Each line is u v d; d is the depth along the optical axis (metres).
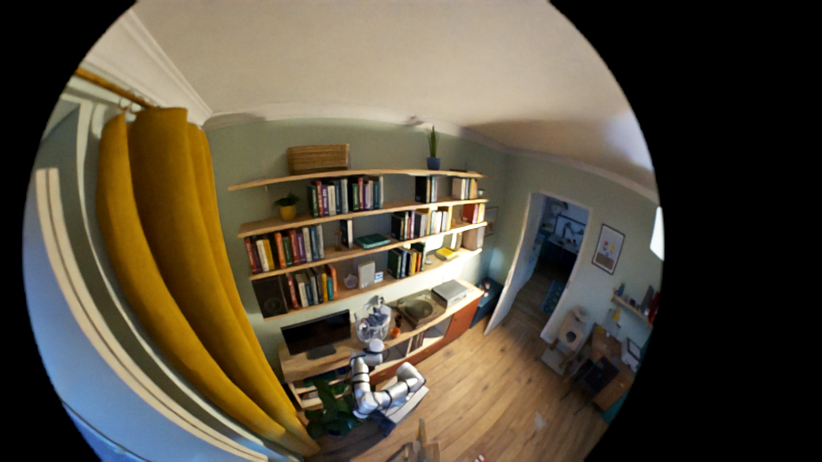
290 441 0.748
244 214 1.172
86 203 0.126
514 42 0.168
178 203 0.286
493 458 0.682
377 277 1.564
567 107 0.300
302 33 0.319
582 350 0.990
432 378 1.820
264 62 0.448
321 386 1.181
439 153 1.576
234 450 0.287
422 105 1.032
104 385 0.084
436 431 1.209
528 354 1.647
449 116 1.189
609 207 0.678
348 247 1.390
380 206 1.281
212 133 0.897
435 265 1.766
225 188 1.063
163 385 0.289
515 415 1.003
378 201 1.260
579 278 1.231
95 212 0.155
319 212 1.140
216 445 0.234
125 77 0.118
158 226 0.279
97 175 0.139
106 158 0.136
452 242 2.084
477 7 0.113
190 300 0.353
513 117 0.778
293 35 0.322
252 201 1.164
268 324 1.536
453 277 2.364
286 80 0.642
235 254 1.236
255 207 1.186
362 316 1.919
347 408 0.960
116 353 0.120
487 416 1.160
